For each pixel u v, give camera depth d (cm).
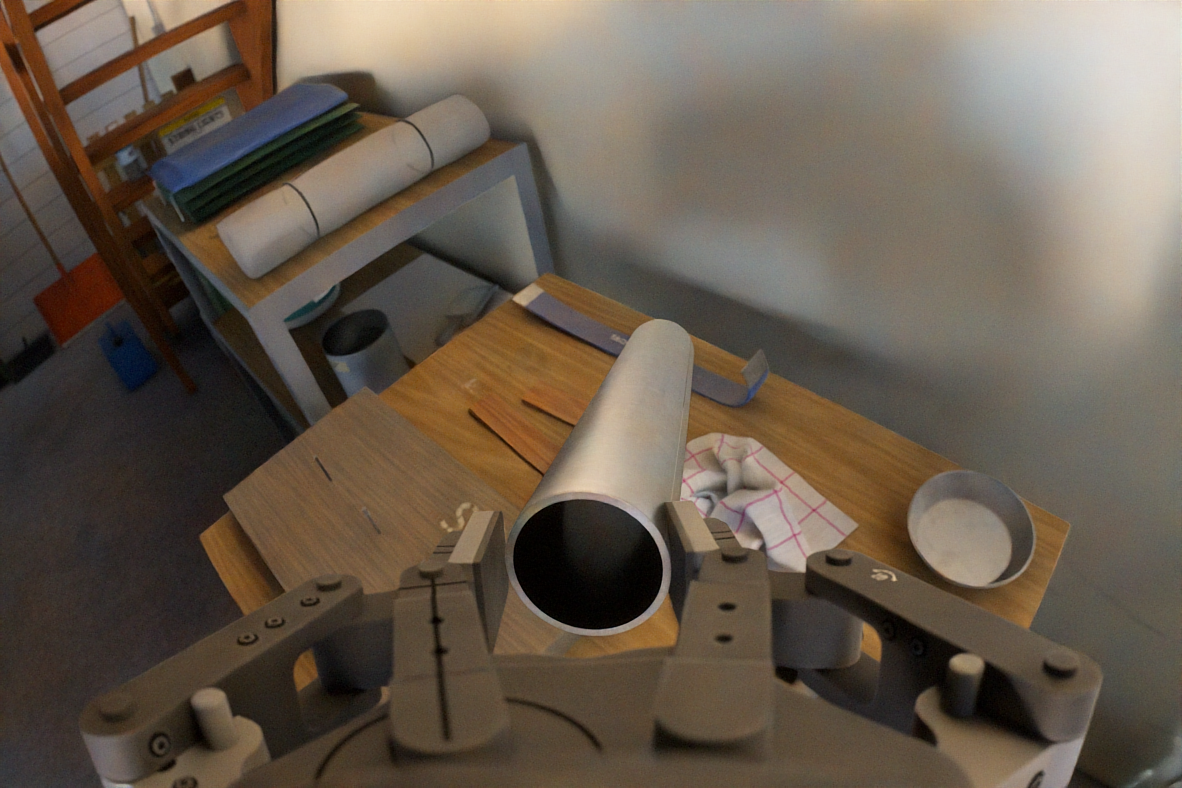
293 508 69.2
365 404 79.6
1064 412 63.3
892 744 5.9
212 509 181.8
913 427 83.5
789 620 10.7
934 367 75.1
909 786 5.2
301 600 10.2
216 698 7.1
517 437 76.1
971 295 65.1
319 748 6.4
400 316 136.9
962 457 79.5
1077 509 68.3
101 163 217.9
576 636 56.8
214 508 182.0
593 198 103.9
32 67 92.4
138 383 236.1
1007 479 75.3
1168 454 54.1
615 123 89.4
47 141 148.8
